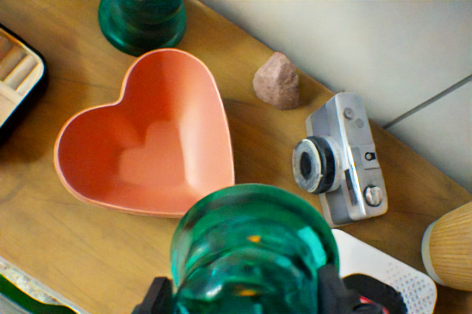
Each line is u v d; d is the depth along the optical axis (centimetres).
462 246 41.5
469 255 40.6
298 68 49.7
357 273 41.7
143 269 39.9
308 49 48.5
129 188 40.3
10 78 37.7
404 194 49.7
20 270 40.8
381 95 48.8
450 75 41.6
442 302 47.9
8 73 38.2
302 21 45.5
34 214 38.3
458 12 35.7
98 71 43.0
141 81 41.0
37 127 40.1
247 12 48.2
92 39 43.6
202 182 41.6
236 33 48.4
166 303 19.0
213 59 46.8
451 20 36.7
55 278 37.6
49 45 42.2
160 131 42.7
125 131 40.5
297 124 47.8
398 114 49.9
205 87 41.8
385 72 45.7
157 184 41.4
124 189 39.9
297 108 48.3
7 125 36.5
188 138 42.9
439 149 51.2
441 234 45.3
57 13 43.2
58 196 39.3
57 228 38.6
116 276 39.1
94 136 39.2
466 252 41.1
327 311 17.9
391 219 48.4
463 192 52.2
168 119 43.2
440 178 51.7
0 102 38.9
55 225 38.6
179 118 43.2
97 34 43.9
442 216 48.3
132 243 40.2
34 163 39.3
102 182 39.2
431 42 39.6
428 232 48.4
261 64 48.3
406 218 49.0
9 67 38.1
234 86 46.8
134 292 39.2
